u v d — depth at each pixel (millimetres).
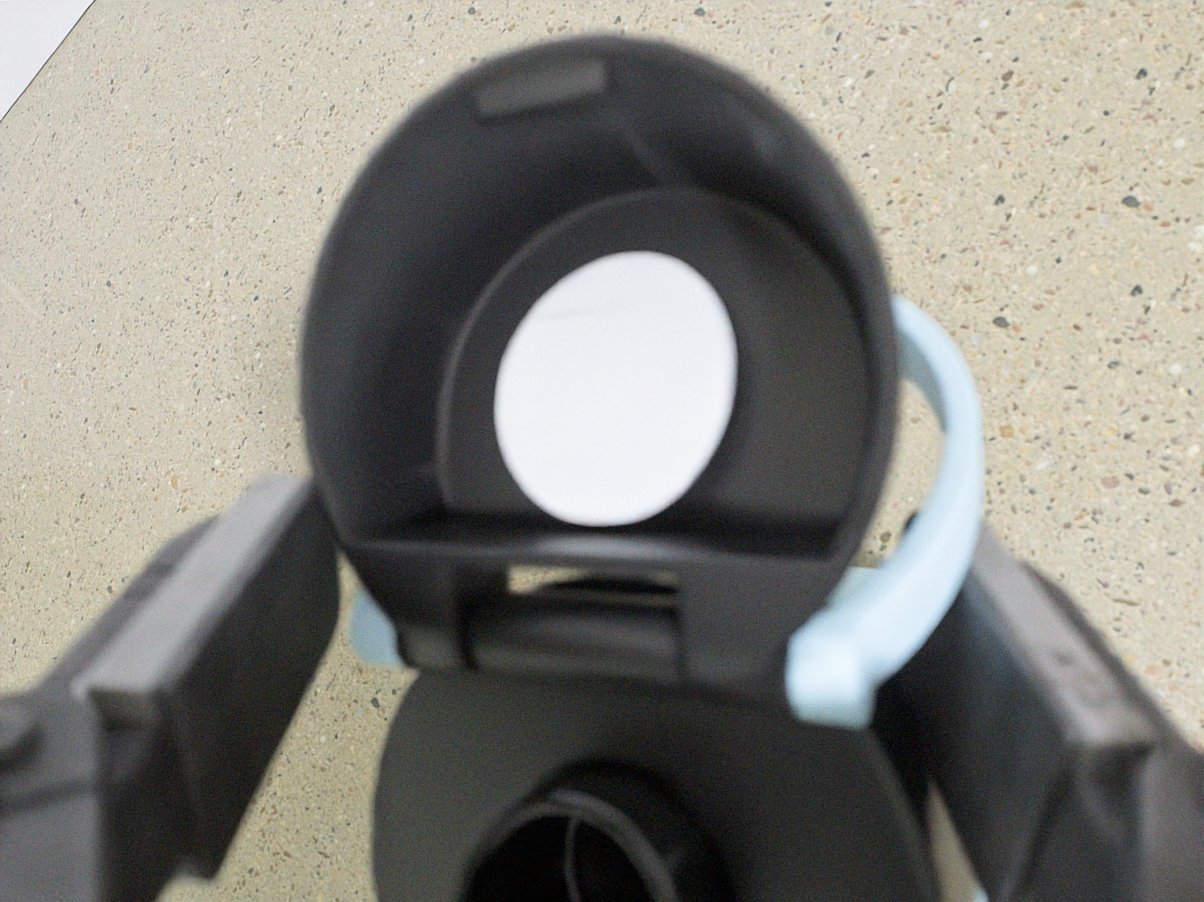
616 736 90
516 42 395
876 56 317
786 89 331
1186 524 254
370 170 85
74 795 51
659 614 78
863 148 314
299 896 380
